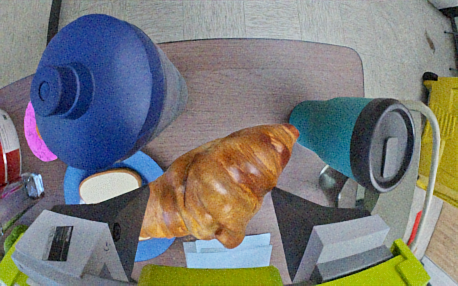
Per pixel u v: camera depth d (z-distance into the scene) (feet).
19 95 0.827
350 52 0.962
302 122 0.848
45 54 0.224
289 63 0.949
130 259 0.297
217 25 3.128
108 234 0.234
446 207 4.496
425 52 3.535
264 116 0.984
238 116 0.973
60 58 0.218
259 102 0.970
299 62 0.952
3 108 0.819
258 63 0.938
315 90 0.983
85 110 0.230
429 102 3.398
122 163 0.922
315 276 0.219
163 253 1.072
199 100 0.945
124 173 0.895
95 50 0.224
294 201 0.352
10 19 1.444
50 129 0.237
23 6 1.646
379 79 3.534
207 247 1.075
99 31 0.226
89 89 0.221
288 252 0.322
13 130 0.835
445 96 2.691
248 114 0.976
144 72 0.251
